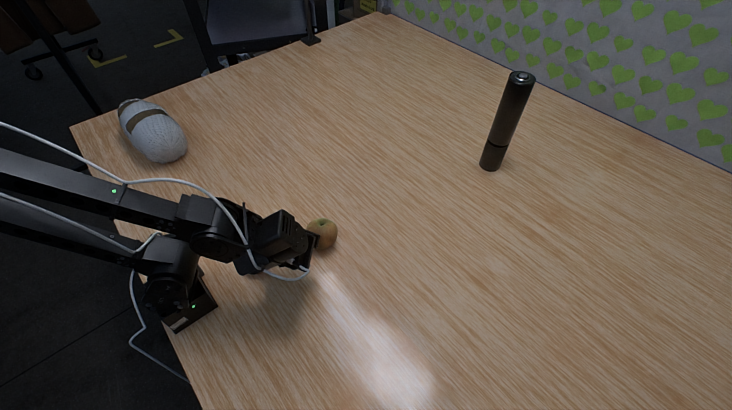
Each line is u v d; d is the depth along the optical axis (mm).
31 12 1385
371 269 758
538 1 1066
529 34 1136
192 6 1411
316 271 758
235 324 688
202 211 499
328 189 906
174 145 936
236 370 634
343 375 626
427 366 633
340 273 754
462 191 894
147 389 1303
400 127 1059
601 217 834
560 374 620
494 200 873
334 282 740
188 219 482
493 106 1116
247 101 1158
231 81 1236
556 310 693
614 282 729
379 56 1326
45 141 427
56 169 429
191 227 493
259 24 1684
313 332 675
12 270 1632
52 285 1580
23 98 2520
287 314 698
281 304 712
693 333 661
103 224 1792
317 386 615
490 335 665
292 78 1241
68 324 1465
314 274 753
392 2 1519
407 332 672
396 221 838
